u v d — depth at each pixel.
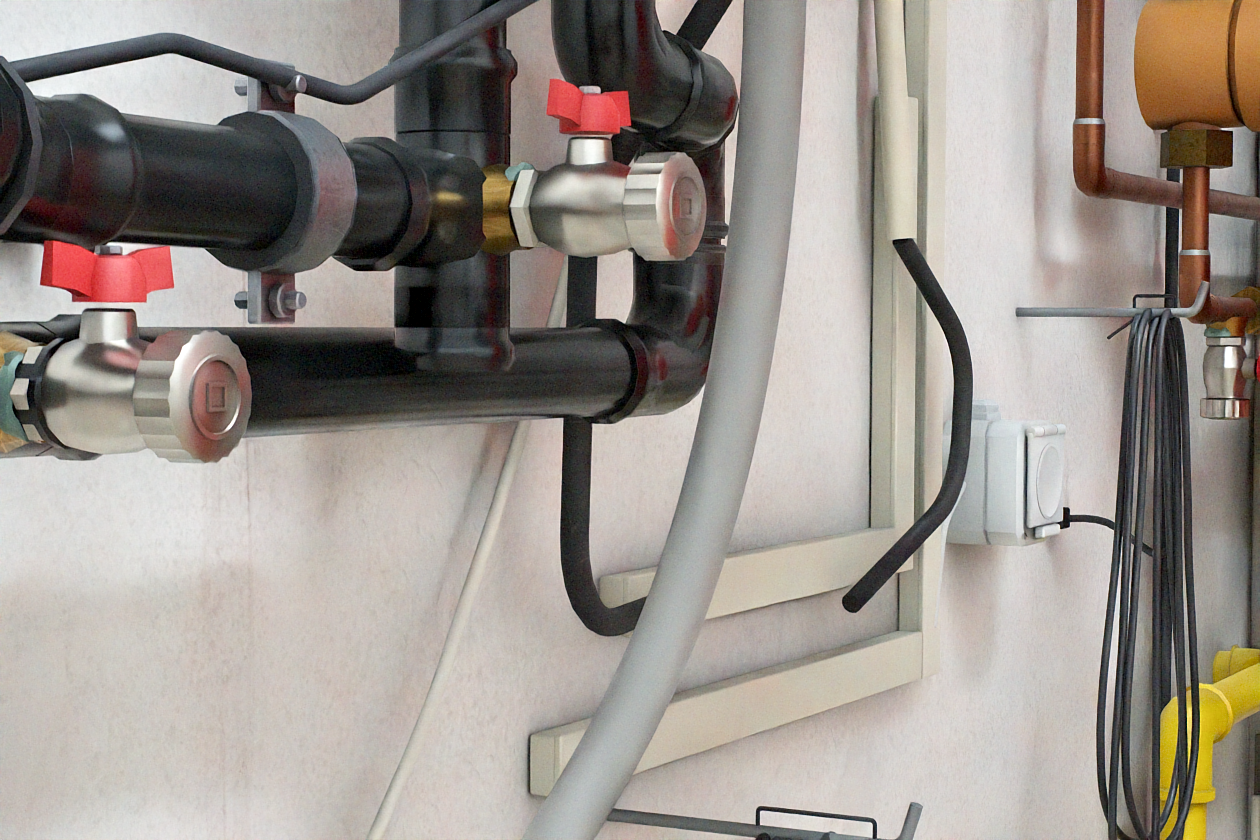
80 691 0.798
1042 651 1.637
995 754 1.561
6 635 0.767
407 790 0.968
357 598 0.935
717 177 1.005
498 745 1.028
